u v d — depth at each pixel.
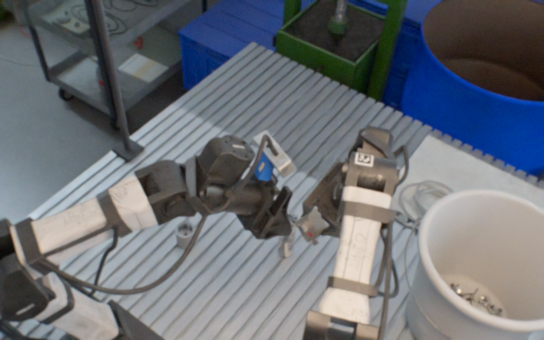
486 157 1.554
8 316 0.773
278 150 0.867
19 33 3.108
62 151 2.556
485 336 1.002
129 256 1.293
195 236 0.799
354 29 2.064
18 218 2.305
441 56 2.153
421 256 1.006
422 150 1.559
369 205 0.760
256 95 1.674
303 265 1.298
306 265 1.299
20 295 0.753
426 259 0.997
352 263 0.732
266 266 1.291
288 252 1.294
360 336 0.692
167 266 1.278
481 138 1.741
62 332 1.164
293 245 1.286
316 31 2.044
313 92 1.696
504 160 1.786
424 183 1.465
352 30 2.059
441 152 1.558
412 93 1.895
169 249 1.308
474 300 1.247
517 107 1.620
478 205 1.127
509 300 1.218
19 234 0.747
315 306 1.245
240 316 1.207
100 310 0.956
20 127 2.641
